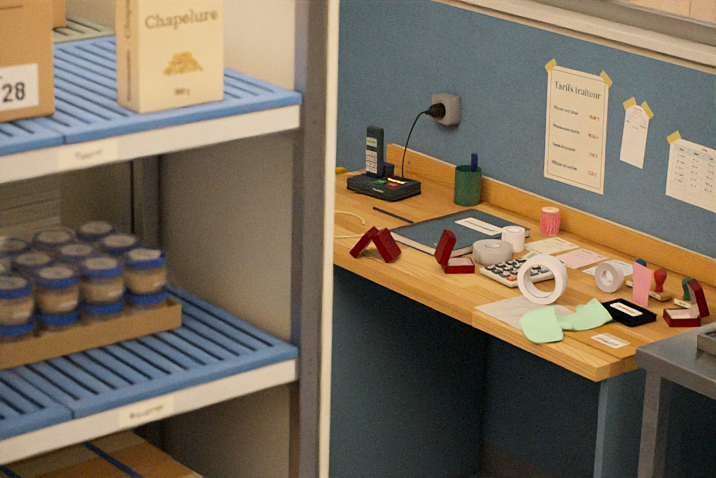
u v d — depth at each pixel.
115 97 2.364
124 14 2.270
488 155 4.797
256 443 2.738
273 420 2.688
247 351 2.511
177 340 2.543
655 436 3.685
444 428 4.924
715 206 4.201
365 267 4.315
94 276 2.493
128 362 2.466
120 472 2.676
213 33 2.325
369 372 4.683
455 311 4.079
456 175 4.757
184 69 2.311
